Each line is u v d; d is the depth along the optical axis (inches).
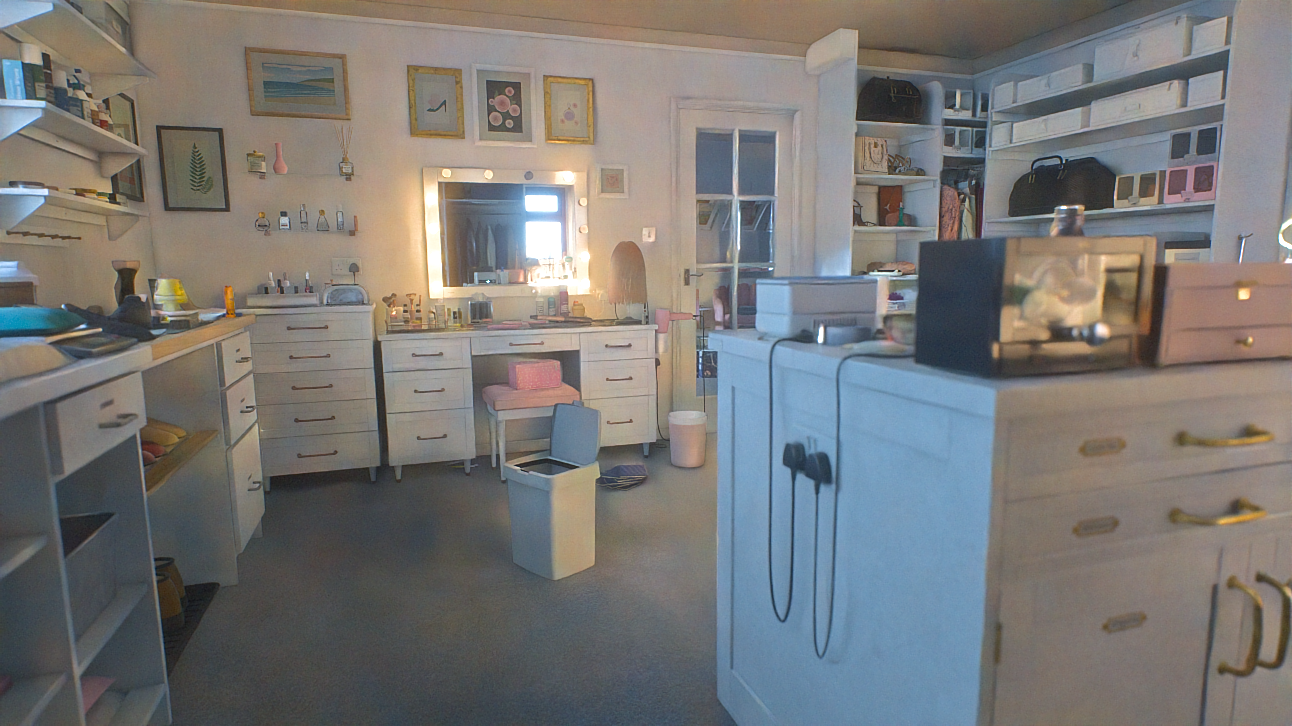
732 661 62.51
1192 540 38.15
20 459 47.05
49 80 90.38
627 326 152.47
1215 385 36.28
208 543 96.20
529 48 157.03
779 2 147.02
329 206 148.59
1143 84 143.29
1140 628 38.10
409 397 140.88
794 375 49.40
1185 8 141.65
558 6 147.80
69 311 65.01
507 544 111.19
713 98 171.81
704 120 171.85
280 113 142.77
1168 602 38.53
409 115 150.44
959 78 192.91
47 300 96.55
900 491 39.88
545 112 158.96
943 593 36.62
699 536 113.56
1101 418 34.90
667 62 167.13
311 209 147.60
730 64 172.05
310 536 115.53
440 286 153.99
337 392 137.32
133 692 65.61
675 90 168.60
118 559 64.52
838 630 46.57
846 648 45.81
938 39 172.45
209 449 94.77
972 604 34.75
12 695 46.66
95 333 61.27
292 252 147.52
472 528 118.25
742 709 60.58
